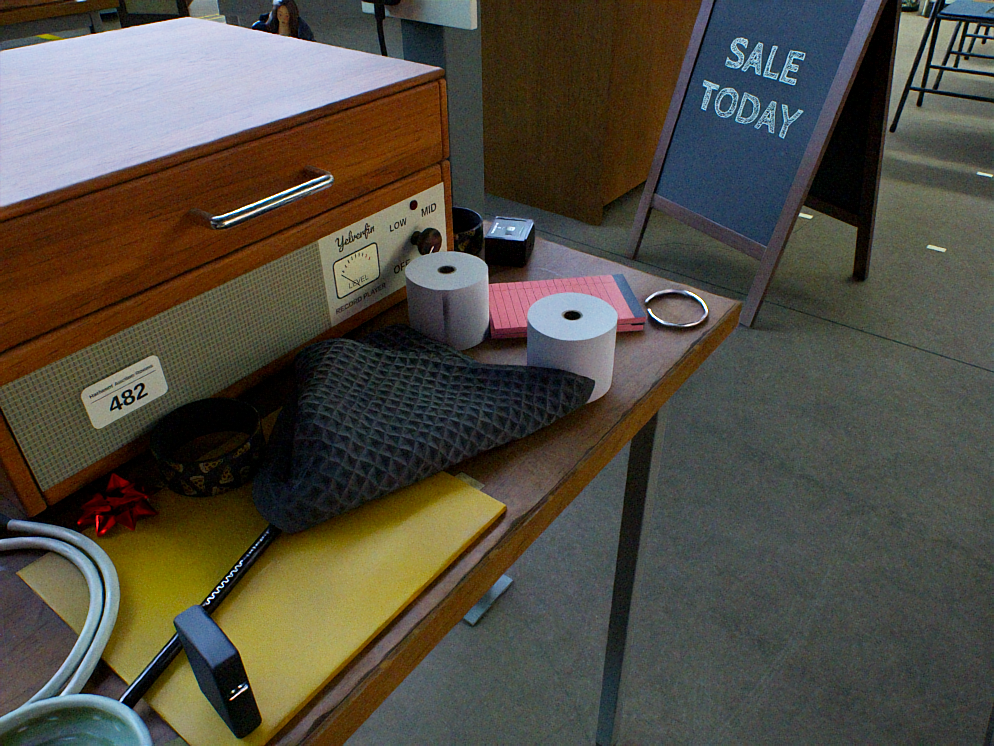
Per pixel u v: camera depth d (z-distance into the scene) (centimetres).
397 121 57.8
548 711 112.4
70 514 46.8
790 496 148.3
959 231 244.9
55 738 34.1
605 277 68.8
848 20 169.9
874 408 170.7
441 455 47.8
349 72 58.9
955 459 156.9
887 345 191.3
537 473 49.7
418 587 41.7
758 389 176.5
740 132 195.0
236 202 48.8
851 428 165.0
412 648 39.8
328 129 52.7
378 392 50.9
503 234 72.5
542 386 53.0
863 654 120.0
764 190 190.8
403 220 62.1
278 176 50.7
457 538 44.5
